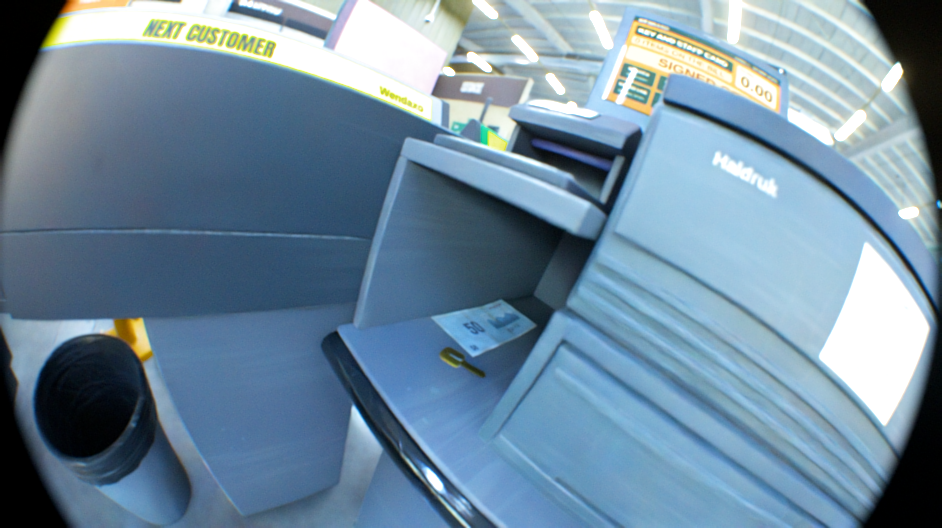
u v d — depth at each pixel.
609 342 0.135
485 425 0.182
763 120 0.073
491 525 0.124
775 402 0.069
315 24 3.817
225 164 0.123
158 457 0.217
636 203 0.122
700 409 0.096
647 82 0.326
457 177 0.166
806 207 0.062
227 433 0.245
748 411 0.079
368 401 0.190
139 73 0.053
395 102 0.201
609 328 0.137
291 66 0.132
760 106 0.072
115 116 0.053
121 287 0.089
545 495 0.147
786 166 0.070
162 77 0.067
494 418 0.177
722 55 0.255
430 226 0.252
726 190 0.091
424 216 0.241
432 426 0.182
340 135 0.169
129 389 0.263
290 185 0.161
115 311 0.087
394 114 0.188
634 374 0.120
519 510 0.135
